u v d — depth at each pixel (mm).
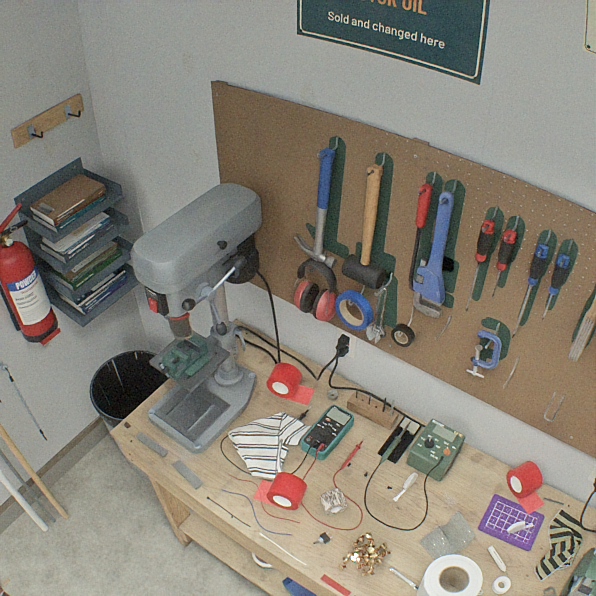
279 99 1367
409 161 1245
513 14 907
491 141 1112
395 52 1122
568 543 1366
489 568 1380
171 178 1879
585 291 1134
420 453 1583
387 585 1370
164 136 1771
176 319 1476
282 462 1658
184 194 1885
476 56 1014
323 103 1325
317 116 1328
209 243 1368
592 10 788
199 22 1395
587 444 1362
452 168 1185
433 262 1293
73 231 1954
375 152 1288
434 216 1290
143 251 1325
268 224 1670
